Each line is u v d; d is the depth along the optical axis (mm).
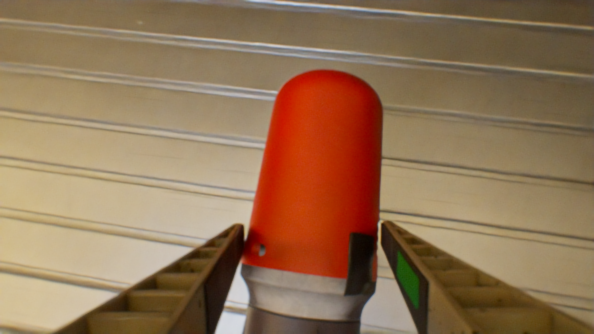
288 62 420
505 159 379
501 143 383
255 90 417
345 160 173
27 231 403
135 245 390
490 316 94
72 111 429
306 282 159
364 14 435
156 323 96
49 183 412
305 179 170
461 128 389
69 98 433
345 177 171
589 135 389
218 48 432
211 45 446
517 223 365
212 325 122
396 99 401
